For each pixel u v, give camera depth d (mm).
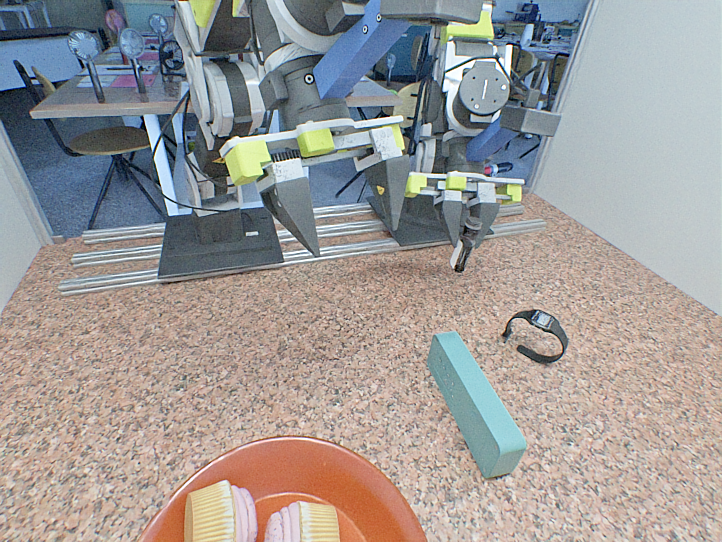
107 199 2416
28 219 687
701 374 539
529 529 374
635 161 741
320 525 305
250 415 460
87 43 1371
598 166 817
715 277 639
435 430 454
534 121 389
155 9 4220
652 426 470
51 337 544
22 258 652
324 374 512
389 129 333
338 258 725
